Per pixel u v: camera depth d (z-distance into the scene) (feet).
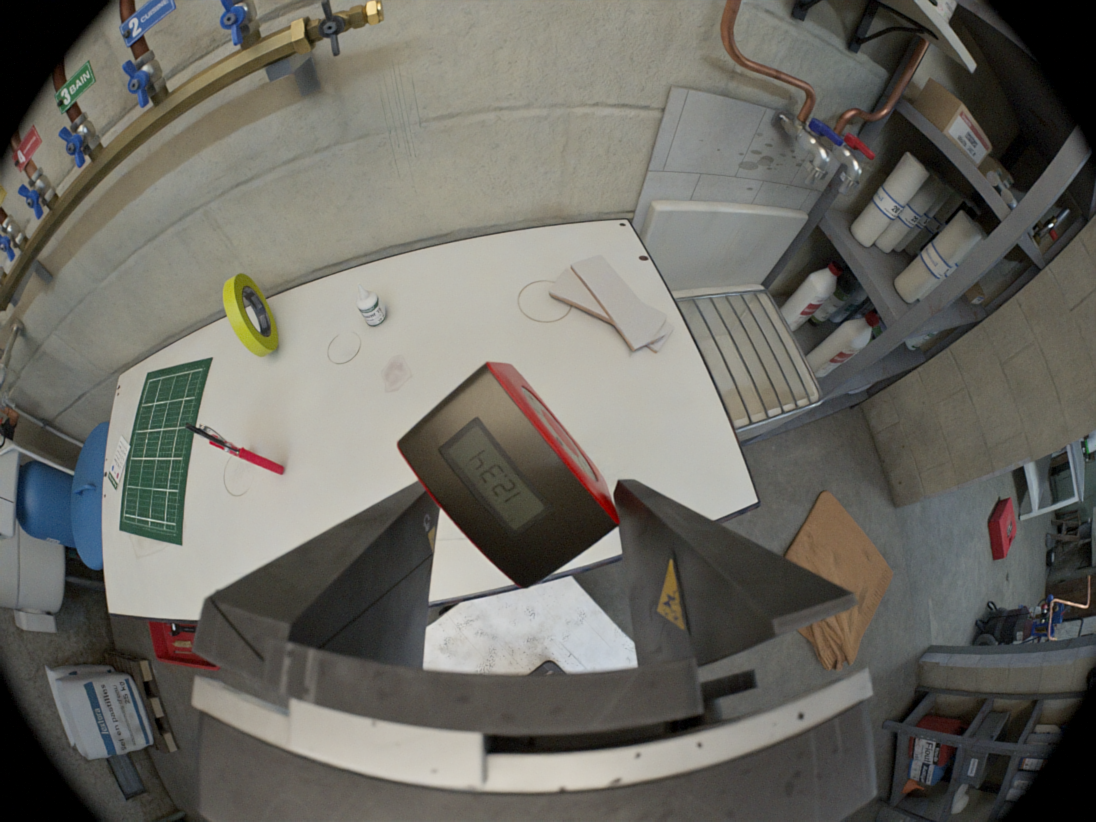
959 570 3.597
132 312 1.091
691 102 1.167
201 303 1.362
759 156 1.487
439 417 0.361
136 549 0.999
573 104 1.166
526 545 0.369
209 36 0.329
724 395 2.937
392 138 1.106
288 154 0.964
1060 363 1.030
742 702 3.094
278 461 1.261
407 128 1.088
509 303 1.577
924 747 1.774
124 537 1.001
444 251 1.677
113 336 1.103
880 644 3.252
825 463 4.217
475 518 0.364
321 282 1.588
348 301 1.548
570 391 1.443
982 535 3.839
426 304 1.556
